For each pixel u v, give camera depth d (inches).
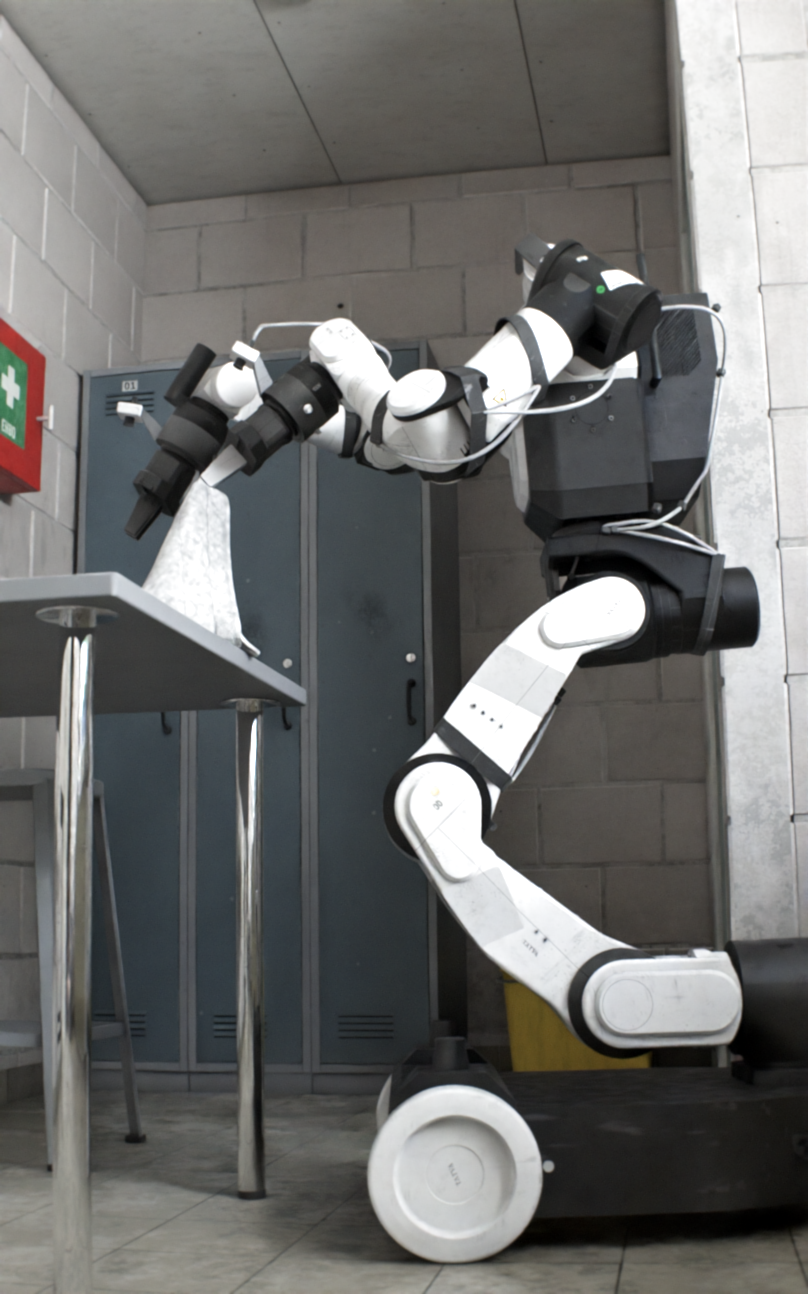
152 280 173.44
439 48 143.23
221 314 171.14
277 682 83.63
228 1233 73.21
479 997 153.60
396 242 168.74
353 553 143.70
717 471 92.13
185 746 143.56
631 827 153.67
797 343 92.55
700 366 80.61
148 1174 91.25
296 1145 103.88
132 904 141.98
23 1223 75.06
